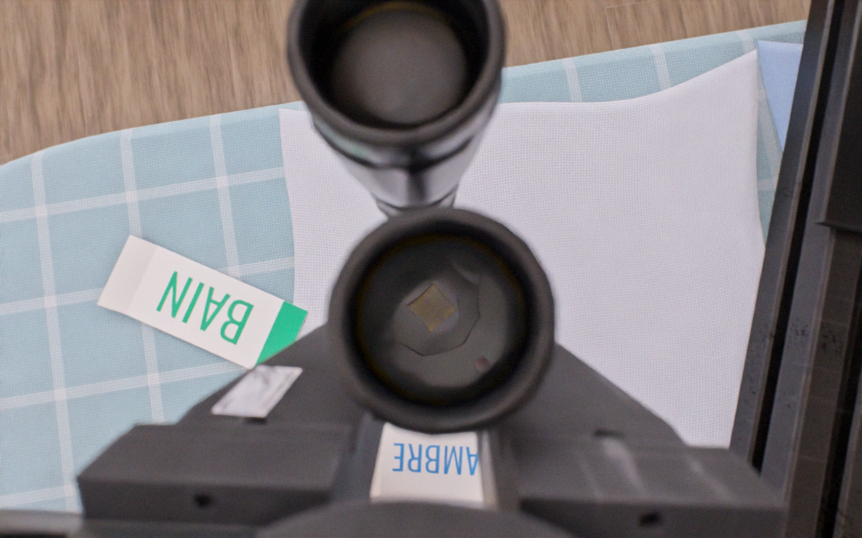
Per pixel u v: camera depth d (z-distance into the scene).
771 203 0.237
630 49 0.247
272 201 0.239
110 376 0.233
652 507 0.056
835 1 0.228
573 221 0.237
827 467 0.195
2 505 0.229
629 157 0.239
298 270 0.236
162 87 1.123
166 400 0.232
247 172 0.240
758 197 0.238
